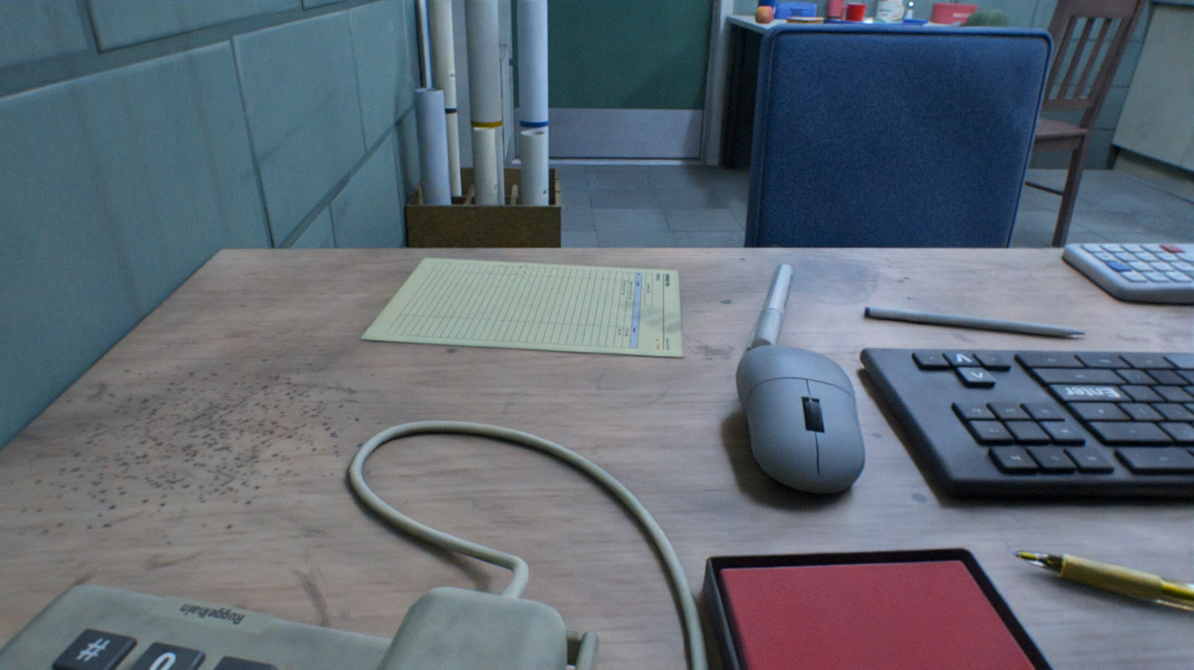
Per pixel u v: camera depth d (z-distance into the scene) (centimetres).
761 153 97.3
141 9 51.8
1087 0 235.6
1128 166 395.1
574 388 43.2
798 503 34.4
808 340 49.4
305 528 32.2
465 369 44.9
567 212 312.7
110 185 48.1
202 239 61.1
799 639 25.8
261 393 41.9
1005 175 104.8
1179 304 56.4
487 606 20.0
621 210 316.9
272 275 57.2
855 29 93.5
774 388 36.9
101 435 37.9
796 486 34.2
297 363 45.0
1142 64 376.1
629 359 46.5
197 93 60.3
